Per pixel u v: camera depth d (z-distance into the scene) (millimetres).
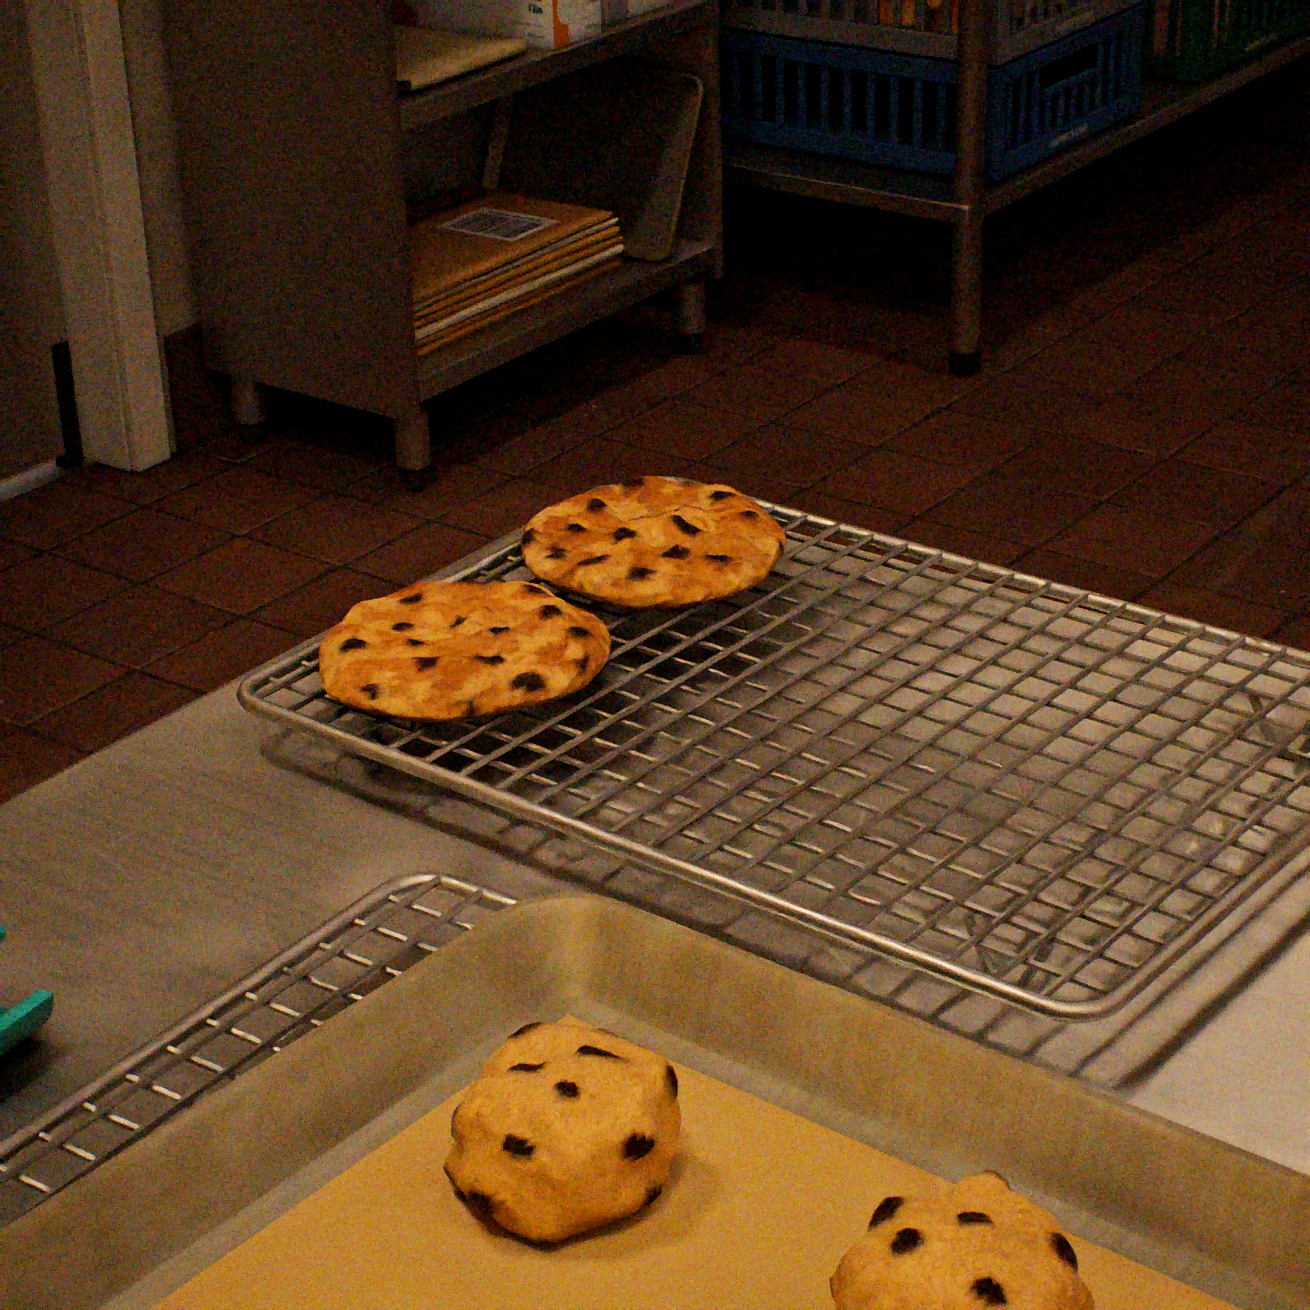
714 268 3726
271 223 3307
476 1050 645
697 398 3624
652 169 3668
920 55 3631
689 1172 602
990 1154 600
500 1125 574
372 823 793
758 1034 636
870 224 4266
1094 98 3809
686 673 827
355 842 784
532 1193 574
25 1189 645
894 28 3634
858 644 846
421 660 807
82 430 3468
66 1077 684
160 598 3108
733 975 639
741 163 3758
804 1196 593
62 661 2970
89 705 2876
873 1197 592
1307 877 753
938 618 856
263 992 716
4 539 3272
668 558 871
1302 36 4269
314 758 830
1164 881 718
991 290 3974
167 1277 576
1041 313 3880
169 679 2928
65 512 3335
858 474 3378
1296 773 805
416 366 3271
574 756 826
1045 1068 676
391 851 779
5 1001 716
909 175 3686
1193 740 825
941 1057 607
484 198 3672
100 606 3093
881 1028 616
